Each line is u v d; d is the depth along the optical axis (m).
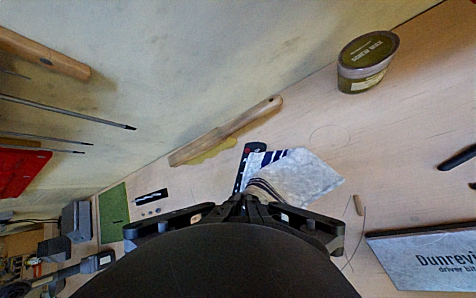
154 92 0.236
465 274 0.149
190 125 0.348
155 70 0.203
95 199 0.701
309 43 0.217
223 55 0.205
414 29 0.211
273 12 0.170
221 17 0.163
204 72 0.223
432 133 0.192
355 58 0.186
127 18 0.146
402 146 0.204
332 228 0.082
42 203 0.667
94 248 0.644
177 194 0.419
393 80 0.216
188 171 0.407
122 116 0.270
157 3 0.141
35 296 2.279
